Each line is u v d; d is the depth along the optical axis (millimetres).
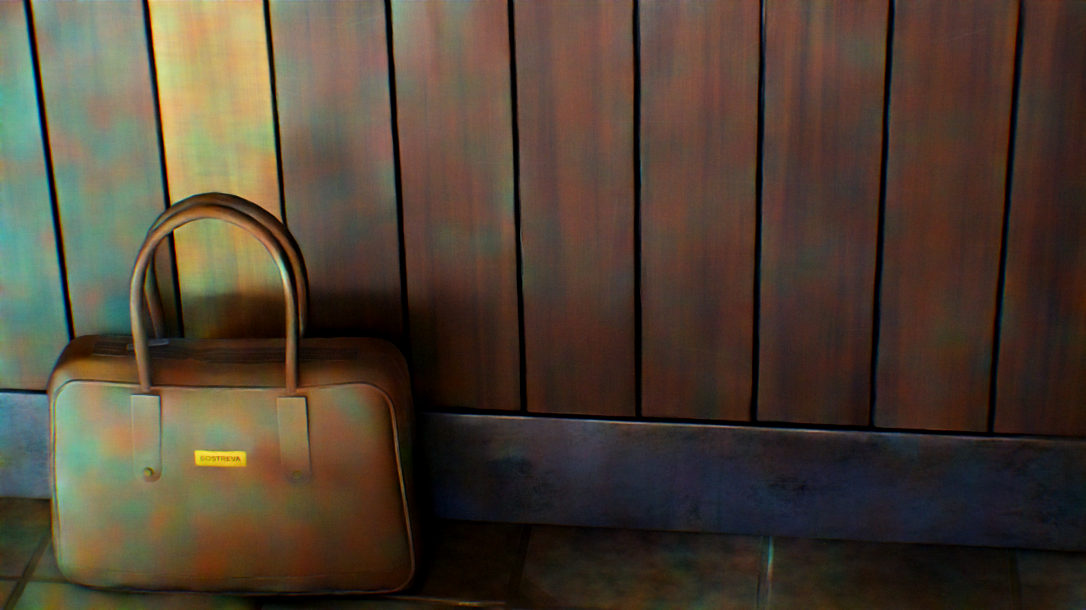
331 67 1874
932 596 1952
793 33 1814
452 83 1868
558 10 1827
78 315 2012
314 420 1882
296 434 1882
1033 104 1816
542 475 2027
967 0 1784
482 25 1842
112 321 2011
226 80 1891
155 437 1890
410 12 1844
